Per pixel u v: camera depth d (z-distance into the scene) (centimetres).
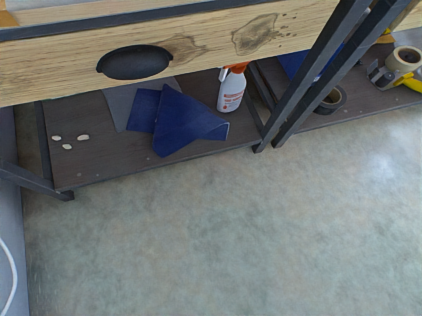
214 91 91.1
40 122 84.0
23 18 24.6
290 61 90.8
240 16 34.6
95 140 81.2
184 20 32.6
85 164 77.9
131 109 85.9
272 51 43.4
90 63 34.9
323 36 45.7
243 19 35.2
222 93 77.4
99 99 87.2
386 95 94.2
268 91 93.8
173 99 84.3
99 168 77.6
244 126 86.1
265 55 43.9
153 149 79.1
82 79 37.2
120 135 82.3
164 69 37.2
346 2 39.3
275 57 98.8
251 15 35.0
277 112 70.0
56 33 30.0
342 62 53.8
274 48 42.8
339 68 55.1
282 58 95.2
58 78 35.8
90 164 78.0
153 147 79.3
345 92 87.9
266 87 94.4
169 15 31.2
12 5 23.7
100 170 77.4
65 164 77.6
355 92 94.1
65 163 77.7
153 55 35.1
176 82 91.4
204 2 30.9
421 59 95.0
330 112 87.6
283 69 96.7
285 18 37.3
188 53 38.2
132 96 88.2
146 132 83.3
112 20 29.7
